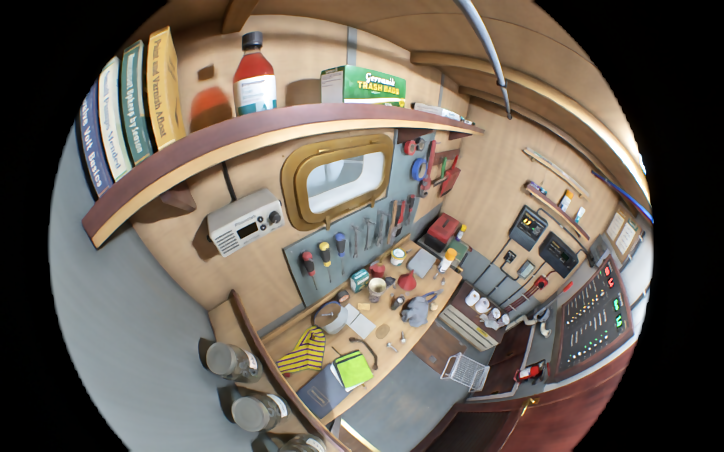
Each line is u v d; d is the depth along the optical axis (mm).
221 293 433
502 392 683
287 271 598
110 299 62
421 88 499
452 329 1571
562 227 639
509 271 1189
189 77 116
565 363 259
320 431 215
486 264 1380
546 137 510
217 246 273
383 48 301
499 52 128
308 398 541
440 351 1415
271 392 285
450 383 1159
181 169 124
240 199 330
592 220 375
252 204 314
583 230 430
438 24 130
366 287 982
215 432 100
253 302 553
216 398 178
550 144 508
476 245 1402
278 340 739
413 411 1013
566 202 522
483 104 765
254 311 580
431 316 846
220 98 190
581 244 508
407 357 1405
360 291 963
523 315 1088
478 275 1499
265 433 203
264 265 509
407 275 967
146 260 194
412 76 434
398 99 307
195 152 127
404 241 1226
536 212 807
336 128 240
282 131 189
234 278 446
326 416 497
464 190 1277
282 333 767
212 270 378
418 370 1302
